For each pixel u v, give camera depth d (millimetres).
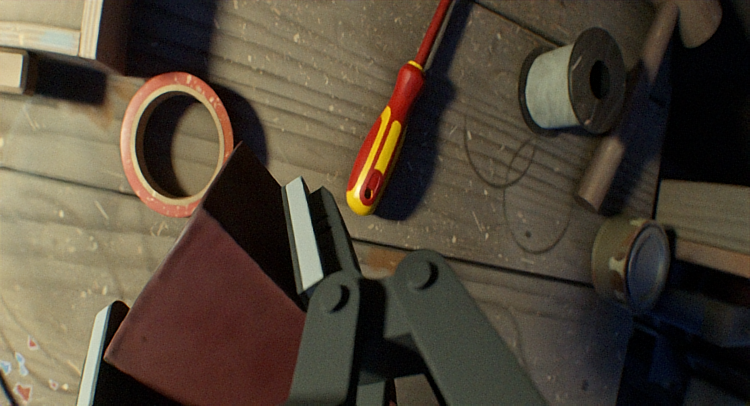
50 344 255
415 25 318
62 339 257
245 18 277
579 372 423
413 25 318
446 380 60
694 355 882
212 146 279
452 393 59
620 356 444
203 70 271
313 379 68
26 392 251
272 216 116
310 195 108
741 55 630
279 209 124
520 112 360
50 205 247
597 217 406
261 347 100
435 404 365
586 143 390
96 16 200
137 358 95
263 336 99
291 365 103
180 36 264
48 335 254
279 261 103
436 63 328
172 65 264
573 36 371
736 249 351
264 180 126
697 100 907
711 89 819
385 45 312
